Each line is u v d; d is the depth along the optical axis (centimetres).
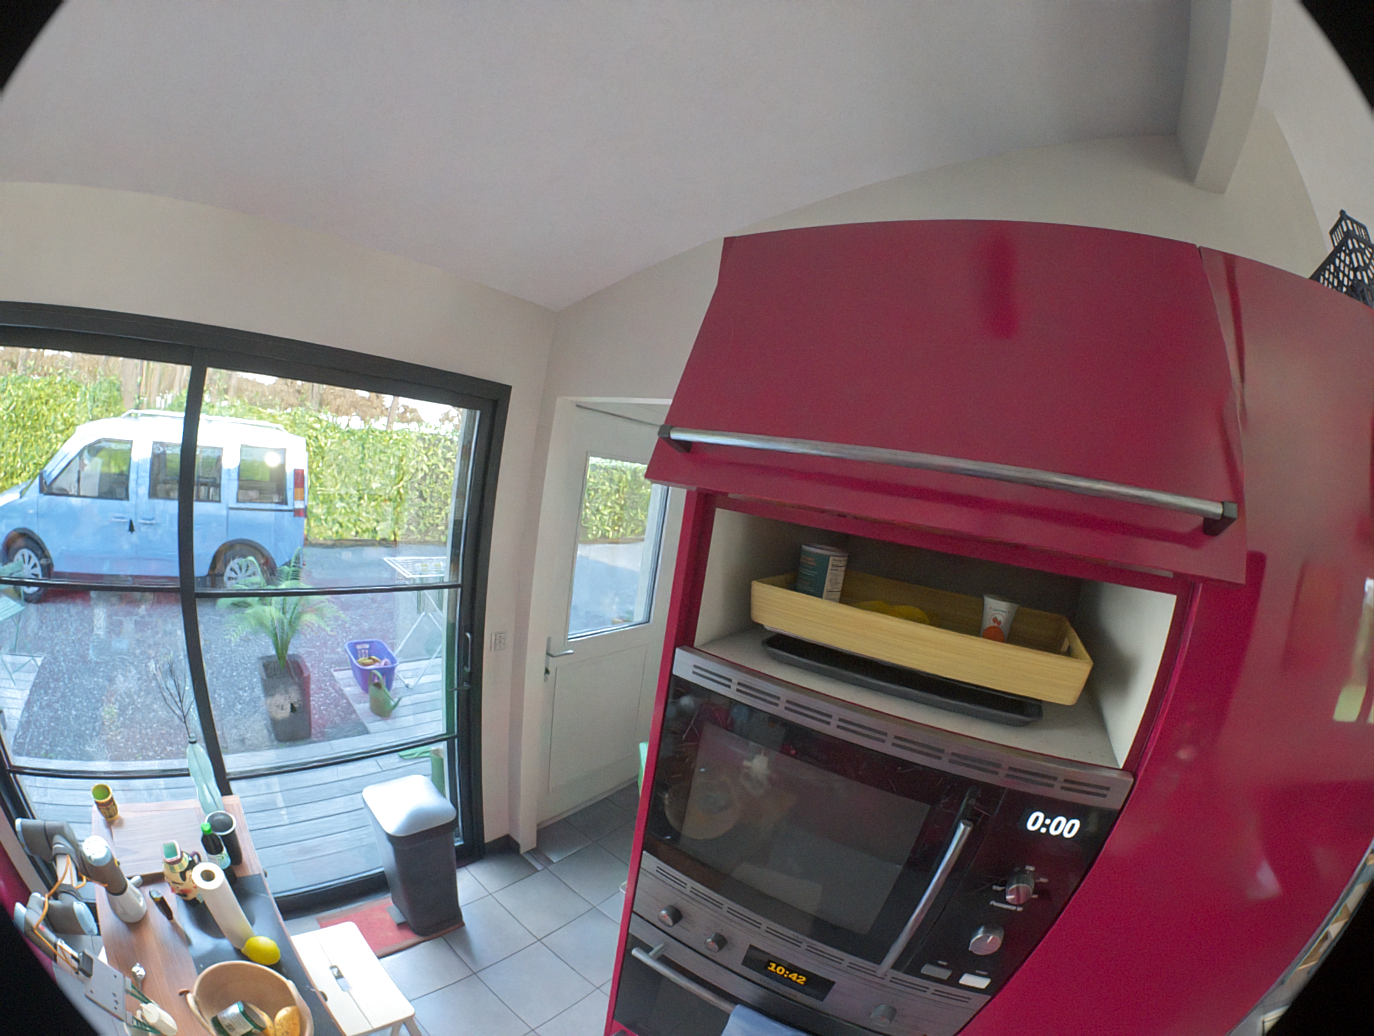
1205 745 24.8
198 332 83.8
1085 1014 21.2
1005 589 90.3
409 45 57.3
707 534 65.0
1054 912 30.9
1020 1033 26.0
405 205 107.5
